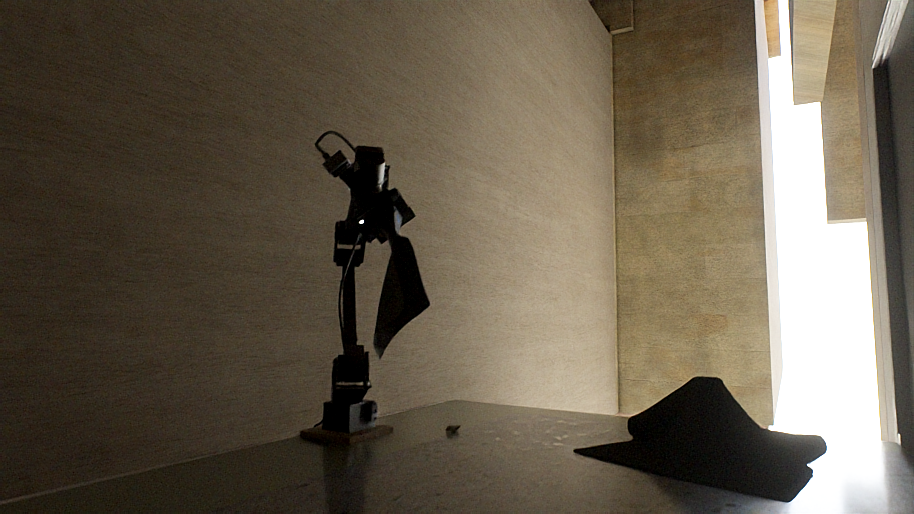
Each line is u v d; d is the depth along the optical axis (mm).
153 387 1742
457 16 3500
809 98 5528
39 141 1504
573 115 5362
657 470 1100
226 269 1986
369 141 2702
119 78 1693
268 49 2192
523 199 4256
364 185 1094
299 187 2300
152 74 1782
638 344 6244
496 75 3944
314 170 2378
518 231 4151
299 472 1080
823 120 5720
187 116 1881
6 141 1440
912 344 1316
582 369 5267
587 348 5421
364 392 1393
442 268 3221
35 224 1487
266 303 2130
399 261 1089
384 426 1454
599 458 1205
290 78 2284
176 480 1020
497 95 3944
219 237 1967
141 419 1705
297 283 2269
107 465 1616
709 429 1187
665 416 1318
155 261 1764
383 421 1609
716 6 6194
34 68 1501
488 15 3876
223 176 1991
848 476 1089
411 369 2918
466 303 3441
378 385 2681
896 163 1400
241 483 1006
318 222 2385
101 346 1616
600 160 6084
